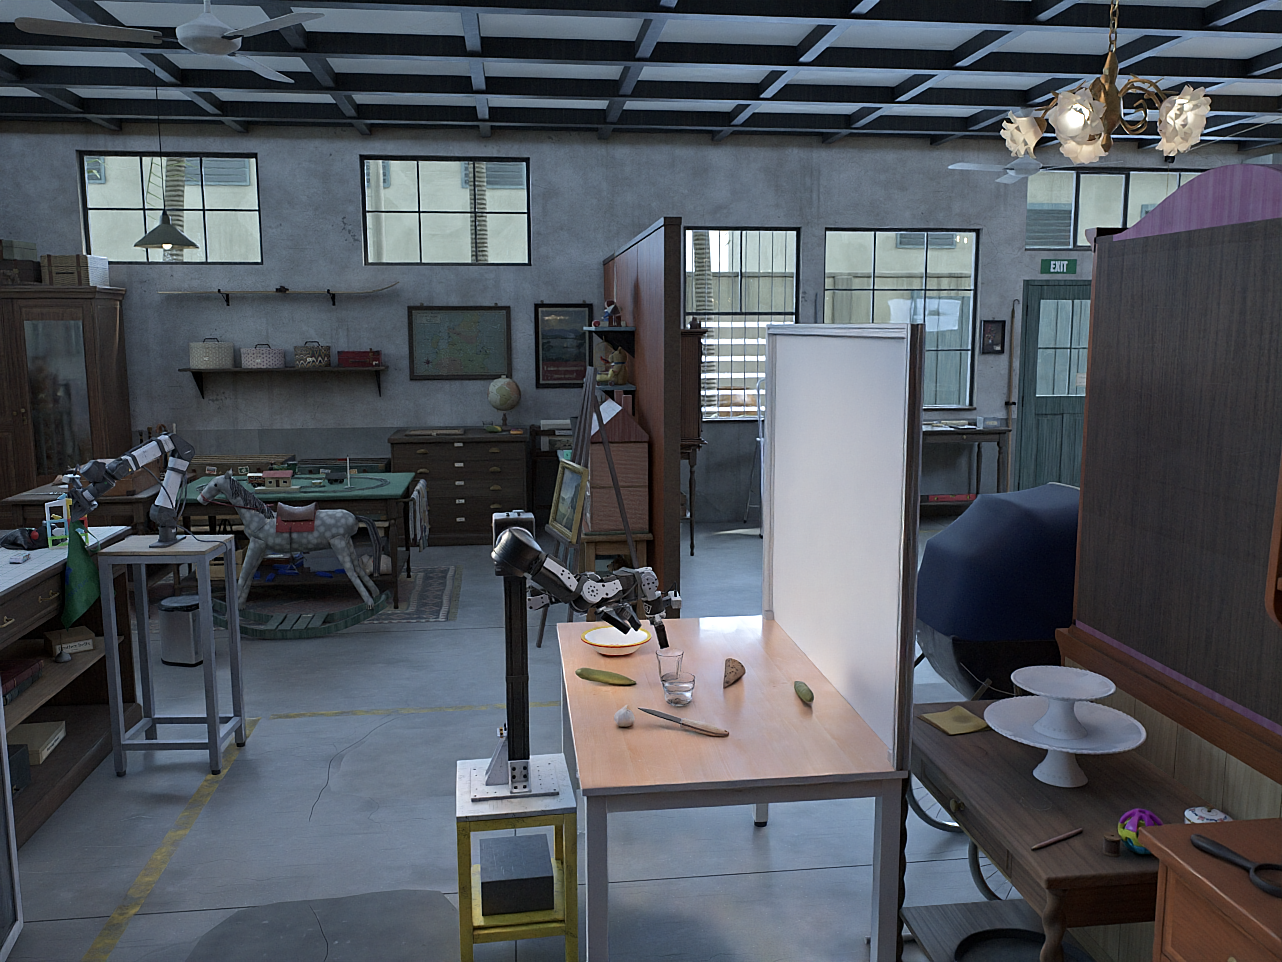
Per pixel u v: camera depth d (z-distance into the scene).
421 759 4.279
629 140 8.863
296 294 8.709
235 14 5.612
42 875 3.384
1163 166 9.469
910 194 9.222
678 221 5.374
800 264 9.234
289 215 8.615
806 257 9.188
